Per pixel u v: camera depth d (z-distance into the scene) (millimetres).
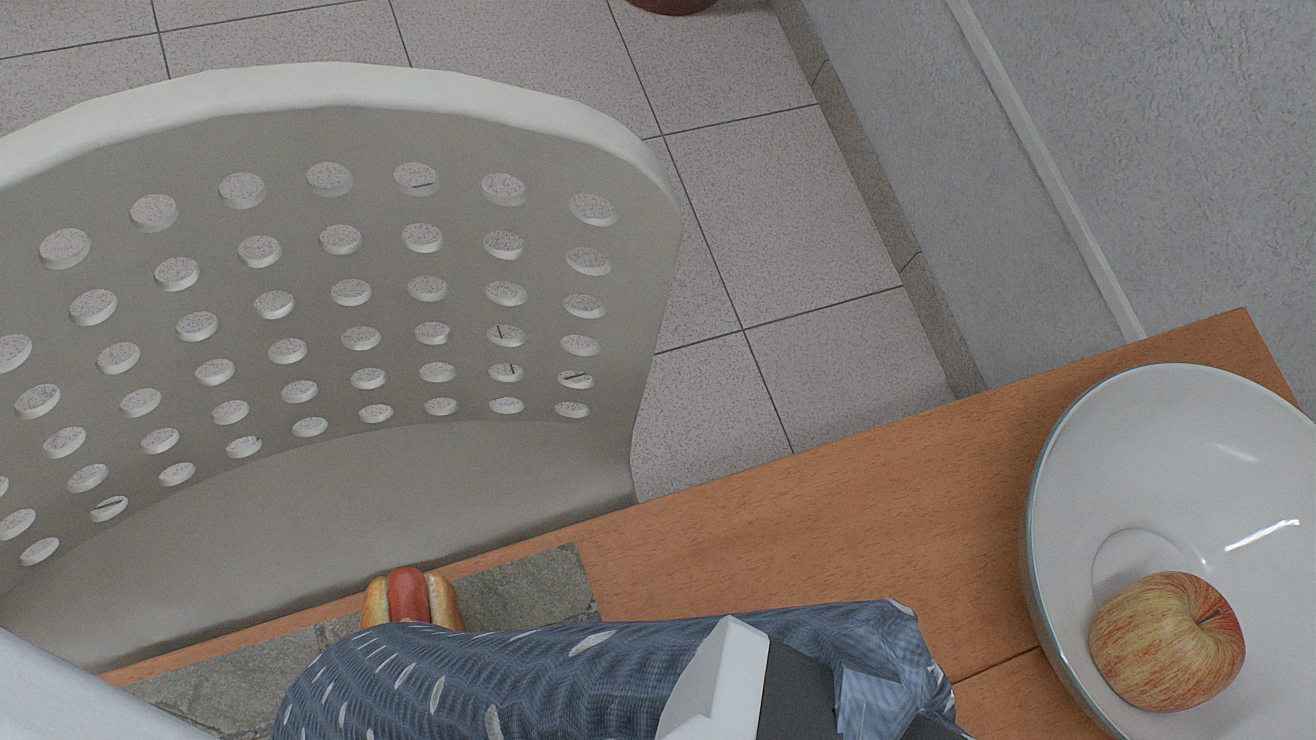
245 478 798
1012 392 704
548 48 1637
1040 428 698
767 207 1609
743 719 103
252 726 533
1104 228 1197
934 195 1488
